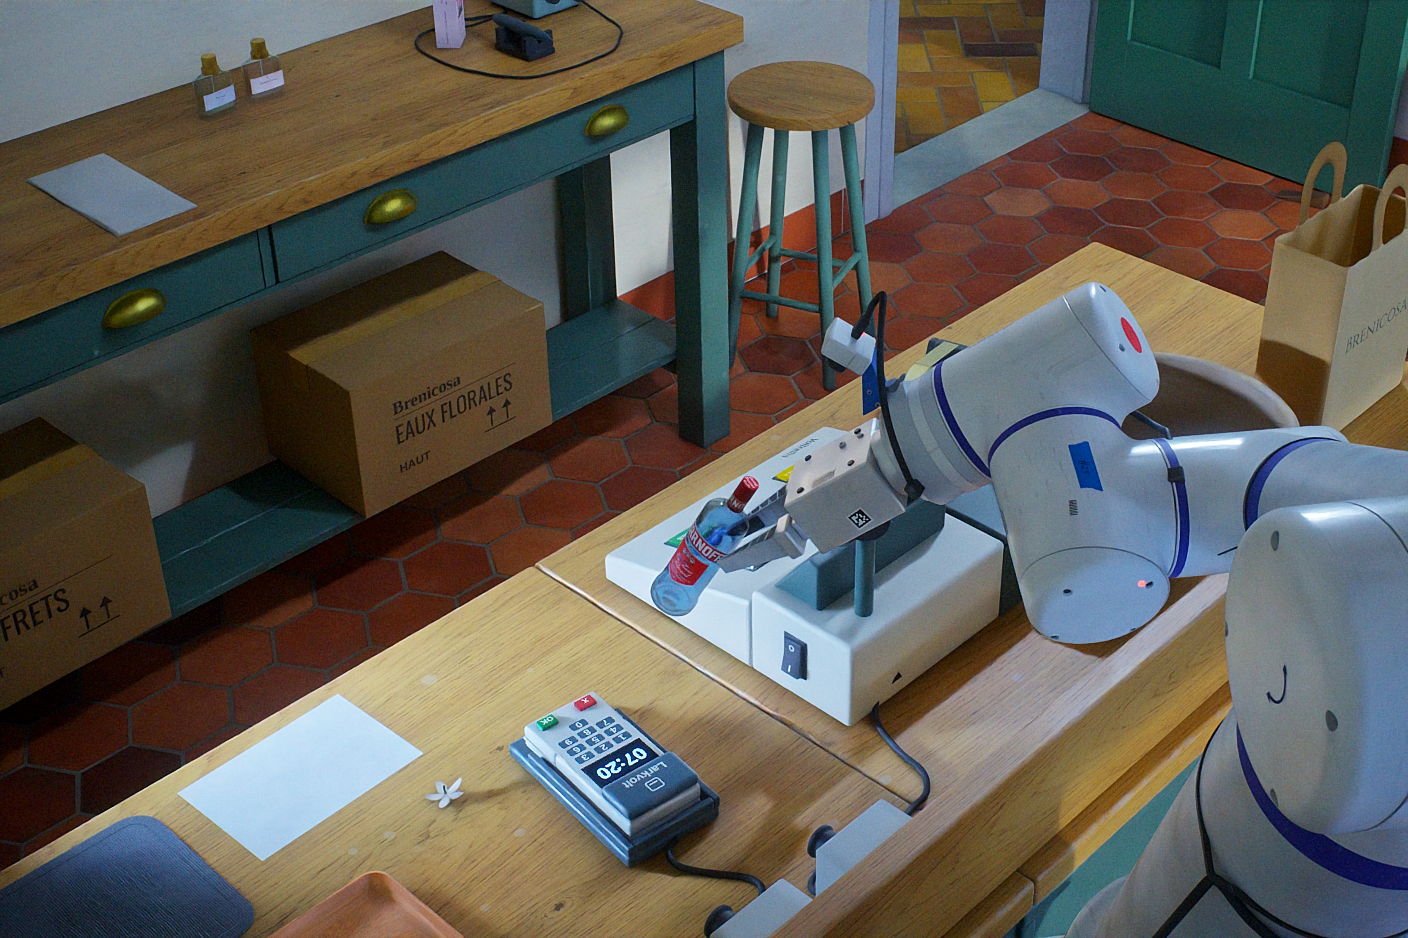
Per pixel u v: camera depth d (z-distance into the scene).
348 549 3.571
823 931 1.433
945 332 2.447
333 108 3.084
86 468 2.979
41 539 2.832
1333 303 2.126
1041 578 1.297
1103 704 1.665
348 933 1.583
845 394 2.317
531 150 3.221
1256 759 0.813
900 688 1.843
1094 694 1.664
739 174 4.313
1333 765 0.735
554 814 1.708
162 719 3.167
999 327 2.460
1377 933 0.896
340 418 3.239
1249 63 4.909
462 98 3.124
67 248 2.664
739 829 1.694
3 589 2.809
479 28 3.390
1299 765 0.766
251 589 3.465
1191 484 1.327
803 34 4.304
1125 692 1.692
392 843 1.676
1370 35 4.640
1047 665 1.889
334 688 1.850
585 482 3.768
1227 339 2.439
